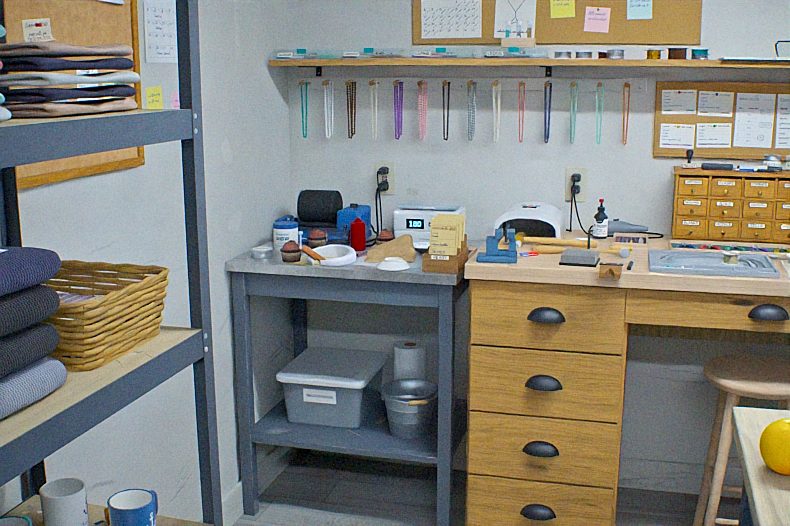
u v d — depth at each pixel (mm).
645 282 2299
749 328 2267
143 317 1527
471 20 2881
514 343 2442
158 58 2253
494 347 2461
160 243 2325
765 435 1133
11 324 1173
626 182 2864
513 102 2909
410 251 2749
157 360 1472
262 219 2952
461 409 3039
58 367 1291
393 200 3084
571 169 2896
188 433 2523
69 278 1650
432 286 2554
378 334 3198
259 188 2916
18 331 1235
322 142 3111
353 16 2993
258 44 2845
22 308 1197
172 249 2388
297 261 2674
